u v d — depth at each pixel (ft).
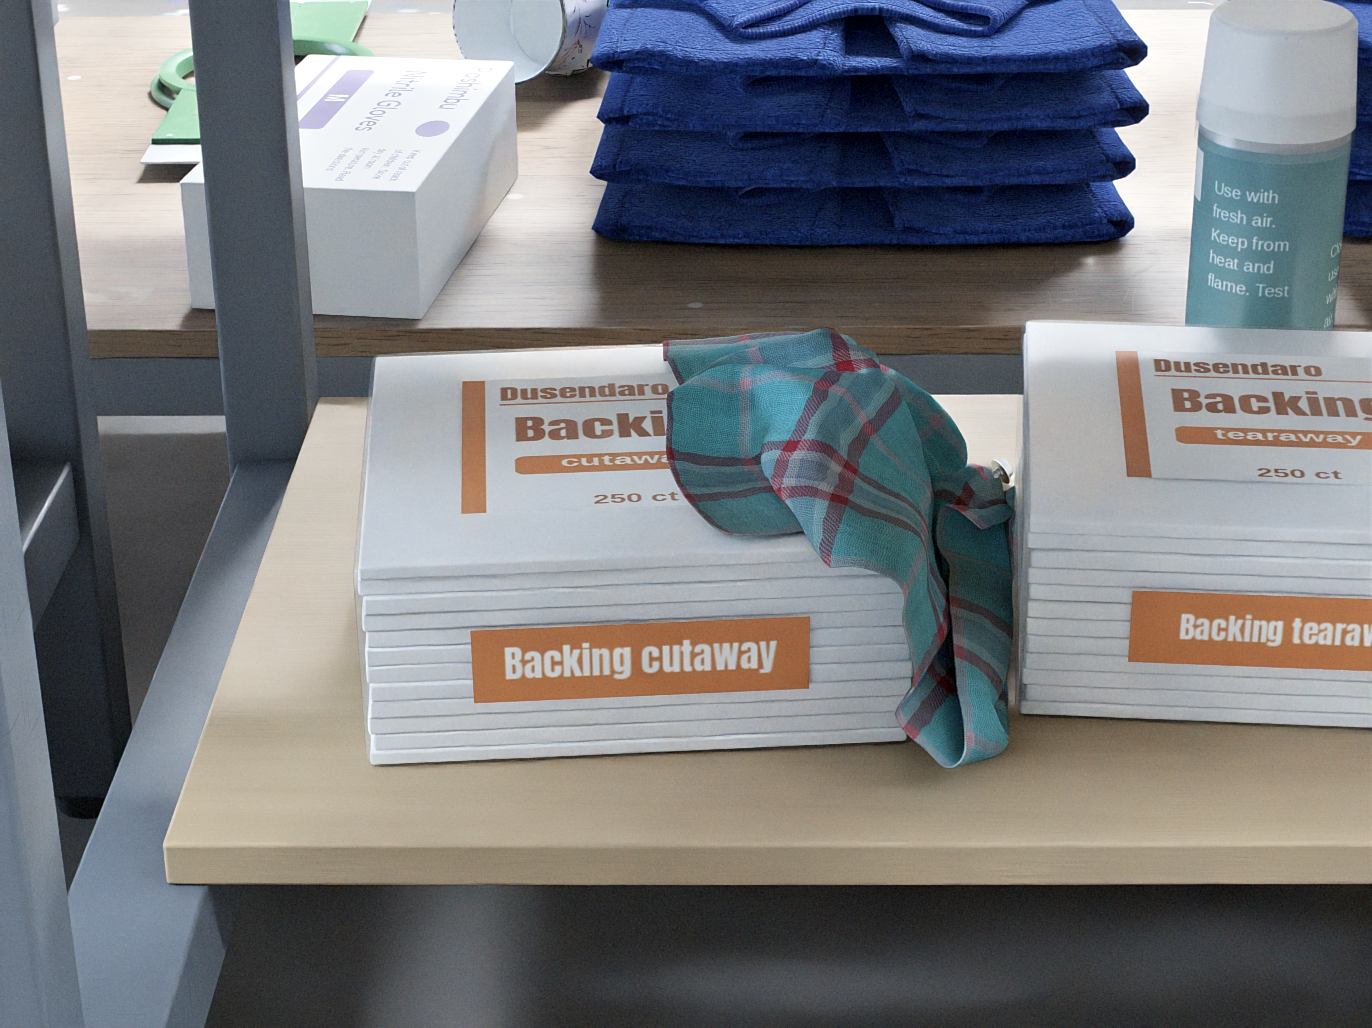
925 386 4.680
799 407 3.414
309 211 4.623
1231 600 3.319
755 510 3.321
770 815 3.229
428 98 5.048
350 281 4.667
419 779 3.311
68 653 4.464
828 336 3.543
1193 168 5.366
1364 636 3.322
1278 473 3.408
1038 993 4.128
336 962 4.221
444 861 3.190
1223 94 3.861
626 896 4.378
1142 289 4.772
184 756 3.483
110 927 3.136
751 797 3.266
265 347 4.226
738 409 3.483
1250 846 3.165
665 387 3.677
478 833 3.200
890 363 4.662
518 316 4.687
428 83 5.134
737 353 3.574
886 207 5.114
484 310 4.715
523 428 3.559
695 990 4.146
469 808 3.250
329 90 5.102
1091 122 4.846
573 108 5.764
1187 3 9.208
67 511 4.284
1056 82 5.007
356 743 3.391
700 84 5.026
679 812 3.237
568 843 3.181
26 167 4.106
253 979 4.182
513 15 6.002
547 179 5.345
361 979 4.180
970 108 4.876
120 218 5.169
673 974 4.184
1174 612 3.334
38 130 4.081
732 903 4.357
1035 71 4.809
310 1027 4.070
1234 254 3.935
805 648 3.294
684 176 4.908
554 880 3.199
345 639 3.637
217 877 3.205
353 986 4.164
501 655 3.269
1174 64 6.014
